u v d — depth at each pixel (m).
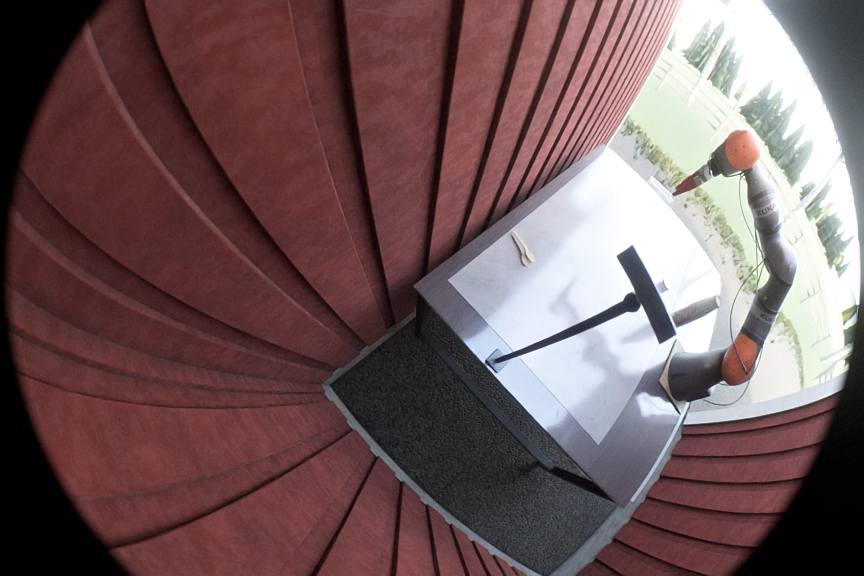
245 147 0.251
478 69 0.411
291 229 0.421
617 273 1.016
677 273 1.055
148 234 0.203
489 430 1.497
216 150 0.221
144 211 0.182
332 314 0.846
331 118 0.332
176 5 0.060
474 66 0.399
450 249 1.162
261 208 0.340
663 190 2.167
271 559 0.192
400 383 1.594
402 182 0.555
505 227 1.063
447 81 0.411
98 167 0.097
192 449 0.258
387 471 1.098
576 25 0.428
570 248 1.045
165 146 0.172
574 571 0.836
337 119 0.341
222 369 0.530
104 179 0.112
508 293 0.942
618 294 0.973
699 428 1.083
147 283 0.249
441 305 0.910
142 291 0.246
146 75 0.096
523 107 0.633
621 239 1.099
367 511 0.603
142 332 0.261
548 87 0.624
